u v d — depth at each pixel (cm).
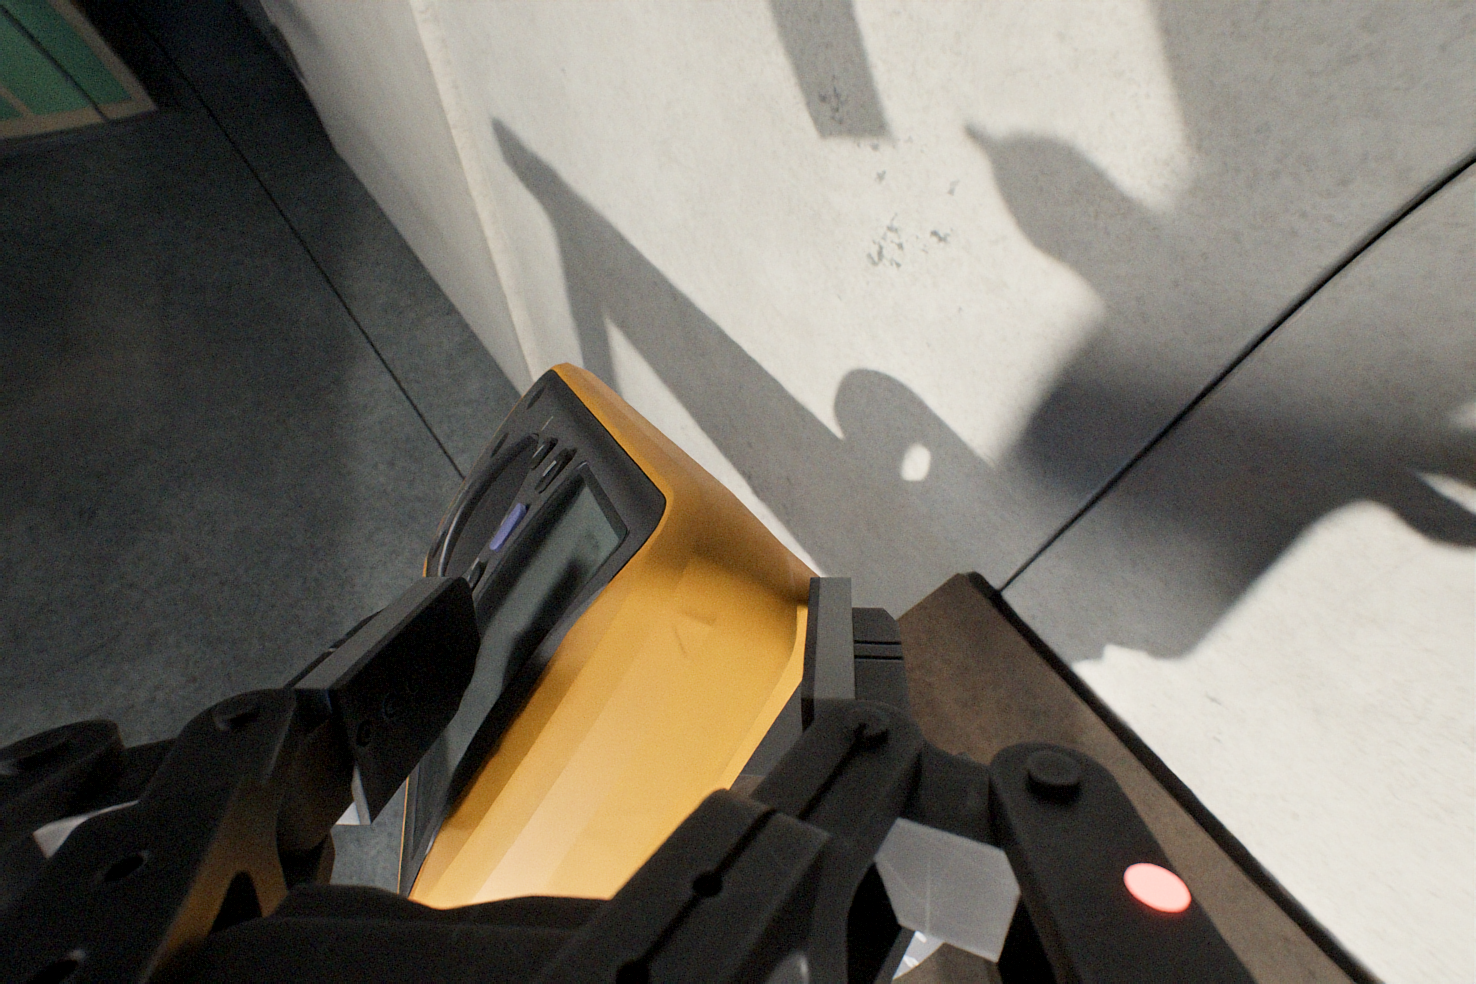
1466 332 23.2
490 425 153.0
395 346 160.6
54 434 148.5
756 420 67.7
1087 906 6.5
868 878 8.7
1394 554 28.0
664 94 51.6
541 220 88.8
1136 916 6.4
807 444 61.7
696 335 68.8
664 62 49.6
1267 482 30.2
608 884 12.3
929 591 58.0
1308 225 24.5
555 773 11.3
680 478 13.0
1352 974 43.0
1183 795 45.6
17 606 134.0
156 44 196.9
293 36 147.8
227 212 174.9
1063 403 36.6
